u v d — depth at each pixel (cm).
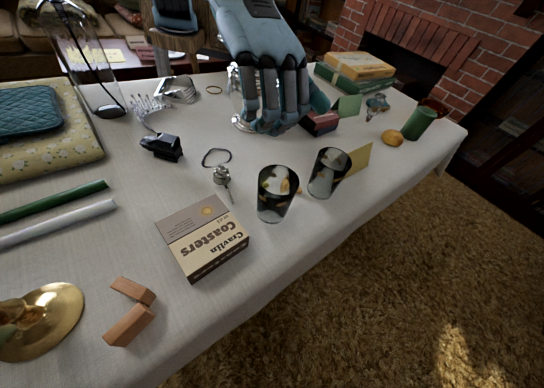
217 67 169.0
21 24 141.3
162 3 69.4
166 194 42.1
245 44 18.3
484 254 143.3
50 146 39.8
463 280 127.2
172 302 30.8
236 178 48.2
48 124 41.6
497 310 119.1
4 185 37.2
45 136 42.1
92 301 29.1
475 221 162.6
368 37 204.1
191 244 32.1
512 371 100.7
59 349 25.6
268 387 81.2
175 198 41.9
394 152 67.5
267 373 84.3
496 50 137.2
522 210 165.1
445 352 100.3
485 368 99.1
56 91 51.3
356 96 73.9
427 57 165.3
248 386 80.9
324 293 108.2
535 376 101.2
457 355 101.2
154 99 60.8
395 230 142.6
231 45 18.6
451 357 100.2
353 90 85.0
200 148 52.3
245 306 37.5
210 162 49.9
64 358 25.2
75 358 25.3
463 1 140.1
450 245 143.1
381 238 136.9
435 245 140.6
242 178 48.5
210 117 61.2
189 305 30.9
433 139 78.1
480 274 132.6
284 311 98.9
